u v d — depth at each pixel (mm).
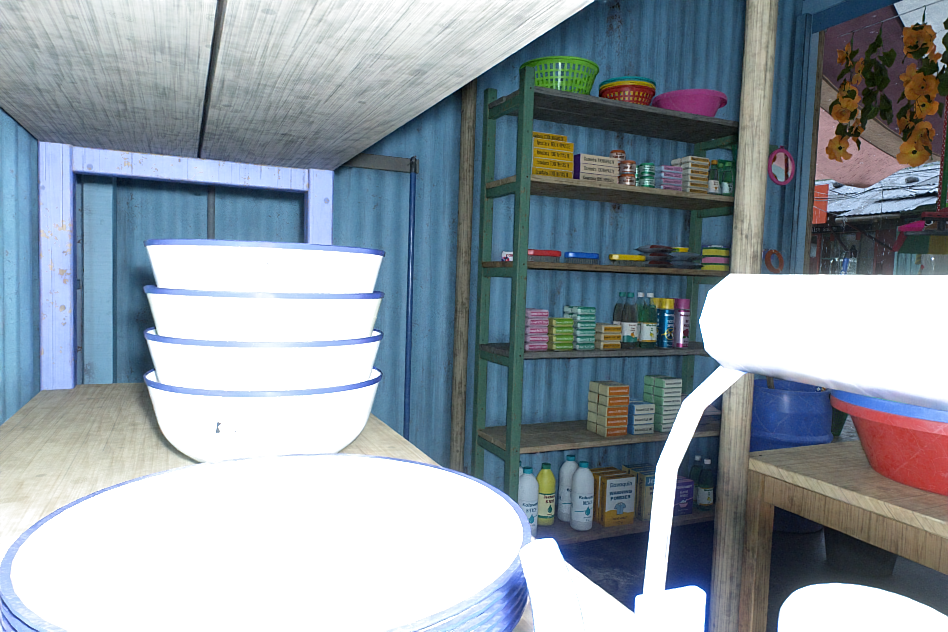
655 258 2562
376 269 560
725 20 2959
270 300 478
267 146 847
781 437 2752
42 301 881
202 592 290
